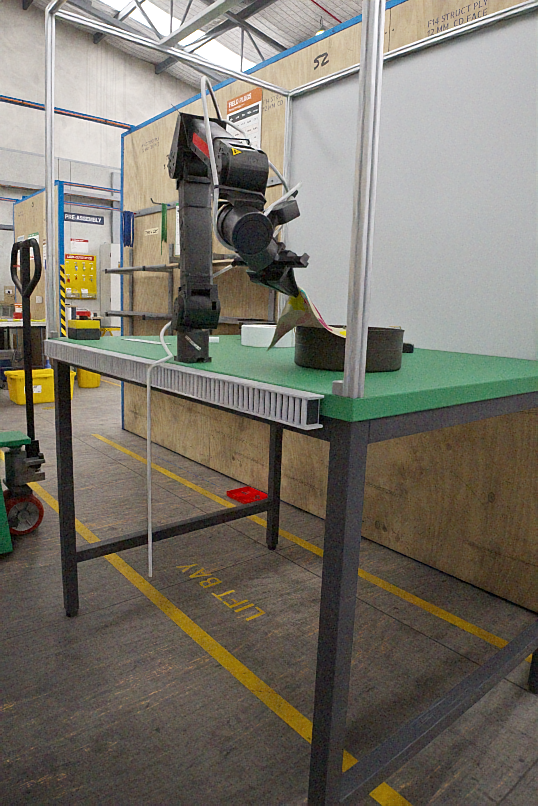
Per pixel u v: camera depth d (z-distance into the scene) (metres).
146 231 3.651
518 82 1.344
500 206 1.417
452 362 1.228
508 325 1.431
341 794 0.848
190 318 0.983
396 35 2.009
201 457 3.344
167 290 3.498
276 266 0.857
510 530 1.836
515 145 1.369
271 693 1.386
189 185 0.966
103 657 1.500
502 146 1.395
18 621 1.646
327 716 0.783
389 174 1.678
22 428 4.113
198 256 0.979
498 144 1.403
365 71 0.625
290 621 1.721
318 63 2.328
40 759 1.136
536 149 1.329
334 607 0.753
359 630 1.682
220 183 0.766
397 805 1.061
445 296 1.568
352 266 0.664
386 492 2.246
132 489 2.881
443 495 2.034
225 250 2.974
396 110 1.635
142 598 1.819
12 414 4.590
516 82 1.348
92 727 1.240
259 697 1.369
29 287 2.096
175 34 1.553
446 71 1.494
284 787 1.100
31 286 2.086
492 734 1.257
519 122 1.354
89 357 1.249
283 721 1.289
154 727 1.252
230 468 3.111
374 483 2.292
